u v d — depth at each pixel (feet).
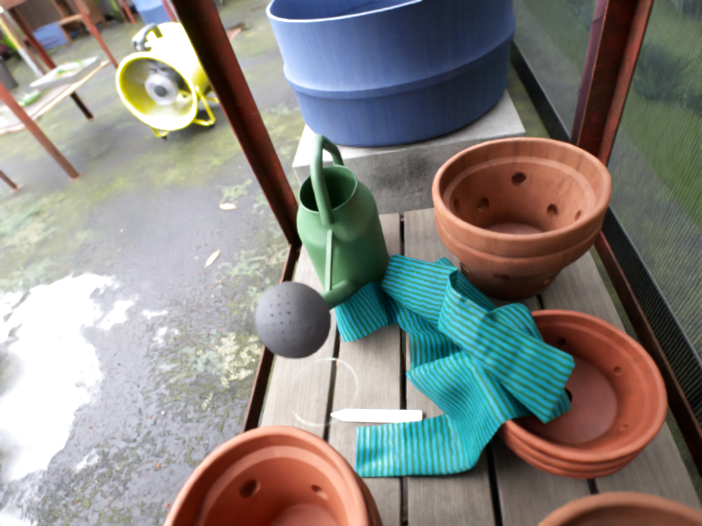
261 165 2.356
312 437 1.102
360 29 1.996
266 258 3.874
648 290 2.747
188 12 1.728
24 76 13.102
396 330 1.956
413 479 1.484
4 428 3.150
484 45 2.191
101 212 5.264
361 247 1.857
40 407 3.219
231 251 4.068
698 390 2.057
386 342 1.922
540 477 1.398
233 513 1.168
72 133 7.783
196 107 5.878
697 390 2.066
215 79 1.912
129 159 6.254
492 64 2.331
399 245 2.358
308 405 1.785
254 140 2.235
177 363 3.225
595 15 2.499
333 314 2.110
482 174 1.927
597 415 1.332
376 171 2.667
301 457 1.150
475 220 2.021
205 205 4.789
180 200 5.007
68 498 2.629
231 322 3.403
